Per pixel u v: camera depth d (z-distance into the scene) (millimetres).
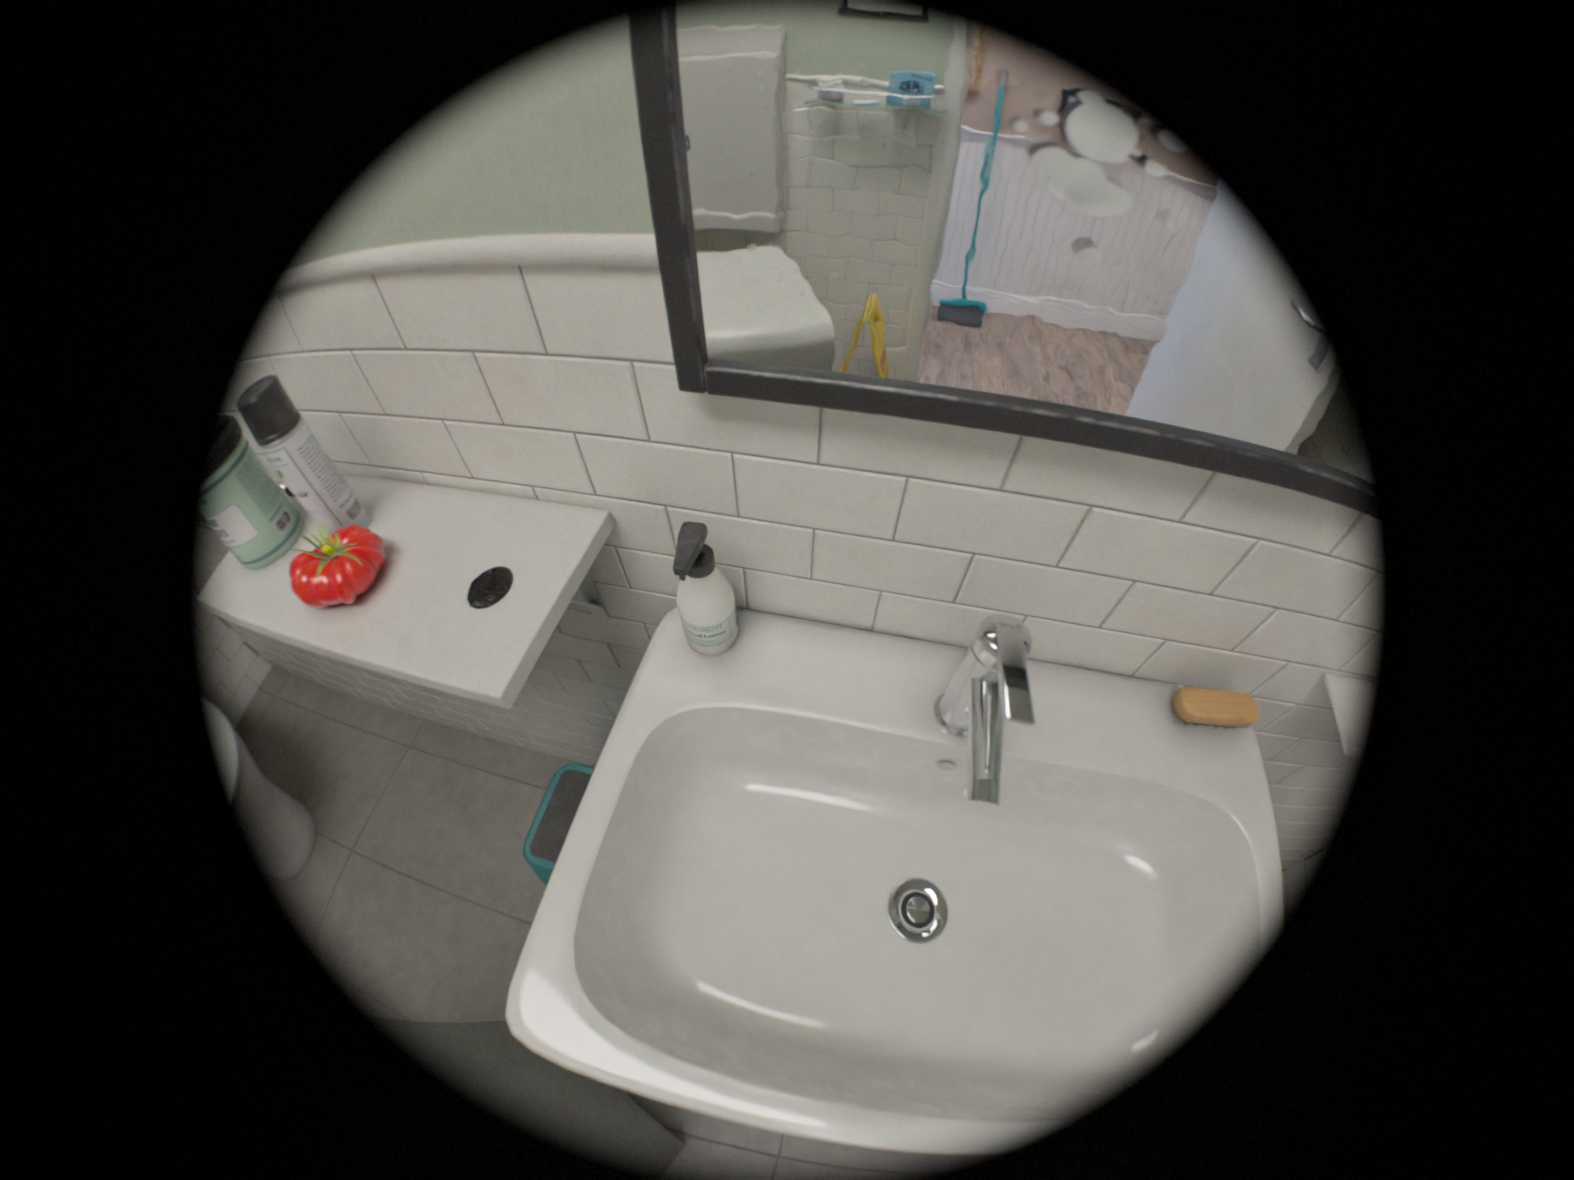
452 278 362
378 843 1189
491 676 411
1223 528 389
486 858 1186
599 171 289
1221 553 408
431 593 463
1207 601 453
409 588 467
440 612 450
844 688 551
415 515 529
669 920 520
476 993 1002
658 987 471
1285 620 445
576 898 425
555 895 425
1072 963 498
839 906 542
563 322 378
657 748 540
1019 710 354
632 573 616
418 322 398
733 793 609
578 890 429
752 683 554
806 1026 466
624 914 485
